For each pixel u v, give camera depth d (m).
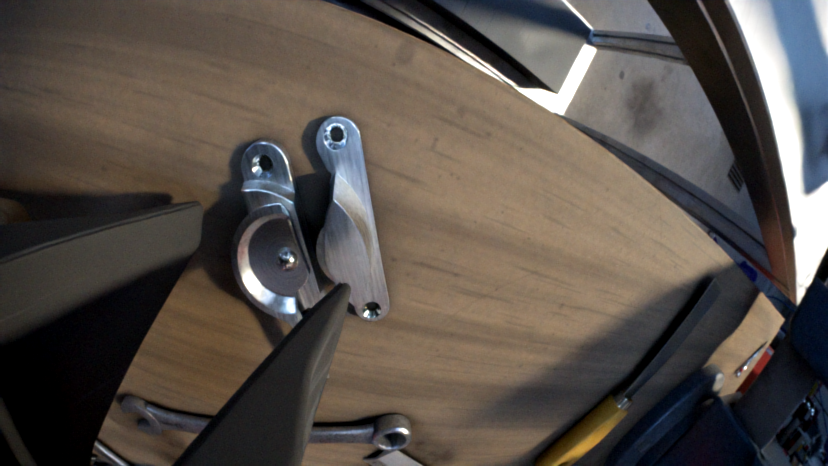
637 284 0.145
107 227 0.051
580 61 0.803
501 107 0.095
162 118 0.077
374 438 0.149
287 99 0.084
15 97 0.051
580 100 1.011
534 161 0.105
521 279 0.128
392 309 0.124
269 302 0.099
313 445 0.162
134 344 0.065
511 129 0.099
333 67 0.082
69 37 0.053
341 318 0.070
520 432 0.191
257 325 0.117
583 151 0.106
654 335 0.173
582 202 0.116
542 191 0.111
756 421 0.160
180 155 0.083
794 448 0.802
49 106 0.060
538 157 0.105
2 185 0.061
